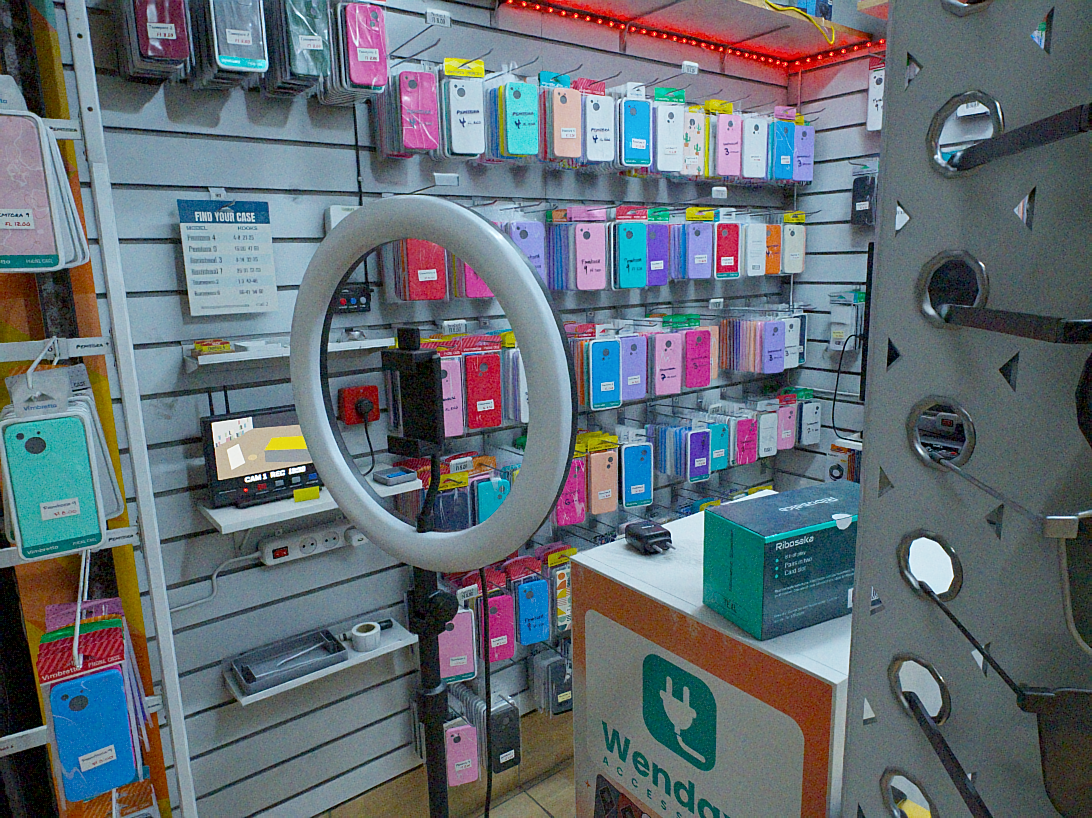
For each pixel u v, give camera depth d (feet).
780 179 7.375
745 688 2.310
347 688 5.888
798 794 2.202
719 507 2.462
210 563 5.096
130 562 4.781
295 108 5.019
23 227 2.785
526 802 6.982
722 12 6.465
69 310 4.377
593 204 6.746
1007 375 6.229
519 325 1.466
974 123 6.785
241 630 5.295
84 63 3.843
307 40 4.350
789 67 8.180
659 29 6.901
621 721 2.838
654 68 6.968
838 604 2.392
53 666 3.056
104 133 4.371
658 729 2.671
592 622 2.897
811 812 2.173
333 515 5.606
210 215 4.664
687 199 7.492
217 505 4.752
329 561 5.639
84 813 3.704
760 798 2.325
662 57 7.011
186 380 4.838
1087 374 0.679
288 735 5.633
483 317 6.208
